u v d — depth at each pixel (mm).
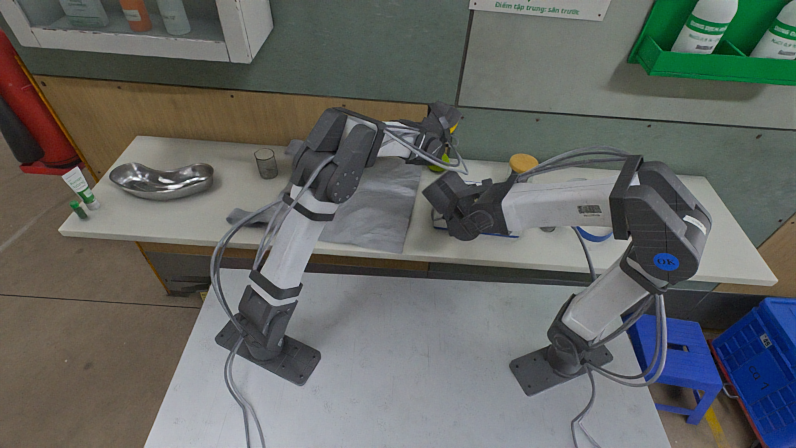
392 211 1025
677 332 1569
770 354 1443
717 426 1594
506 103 1082
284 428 692
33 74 1092
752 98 1041
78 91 1117
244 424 693
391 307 862
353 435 690
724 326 1819
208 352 775
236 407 711
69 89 1114
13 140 1125
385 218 1013
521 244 1000
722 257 1006
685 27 879
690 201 507
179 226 981
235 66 1043
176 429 682
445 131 849
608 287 594
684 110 1073
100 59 1047
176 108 1141
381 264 1612
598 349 811
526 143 1170
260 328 680
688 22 870
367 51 999
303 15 945
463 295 892
